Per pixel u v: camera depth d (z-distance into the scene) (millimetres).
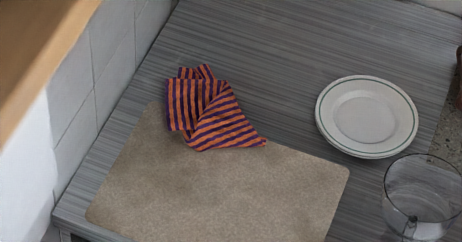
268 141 1585
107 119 1627
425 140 1590
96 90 1525
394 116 1606
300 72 1680
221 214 1498
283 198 1516
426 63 1693
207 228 1482
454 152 1574
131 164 1556
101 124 1605
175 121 1594
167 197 1517
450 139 1590
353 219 1496
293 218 1494
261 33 1737
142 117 1616
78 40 1378
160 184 1533
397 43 1723
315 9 1774
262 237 1473
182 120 1594
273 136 1595
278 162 1559
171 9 1775
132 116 1620
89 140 1573
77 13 589
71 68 1388
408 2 1702
